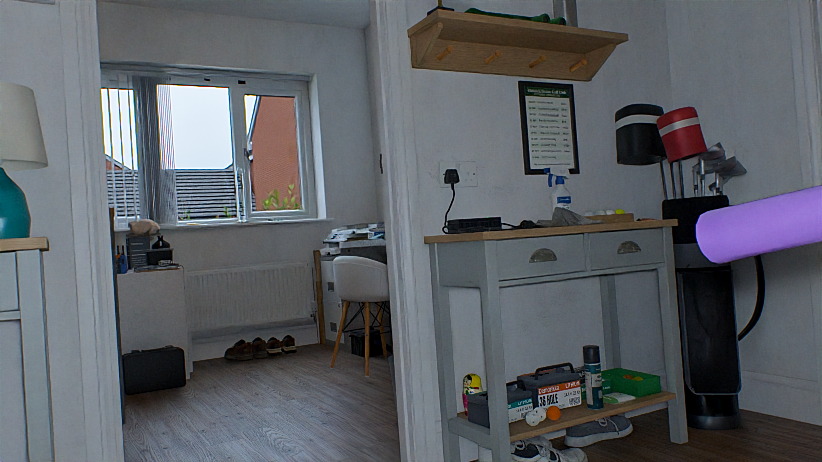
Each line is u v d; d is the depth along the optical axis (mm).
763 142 2374
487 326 1815
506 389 1818
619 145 2421
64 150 1613
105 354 1626
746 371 2474
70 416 1590
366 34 5245
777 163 2332
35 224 1575
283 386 3476
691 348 2226
